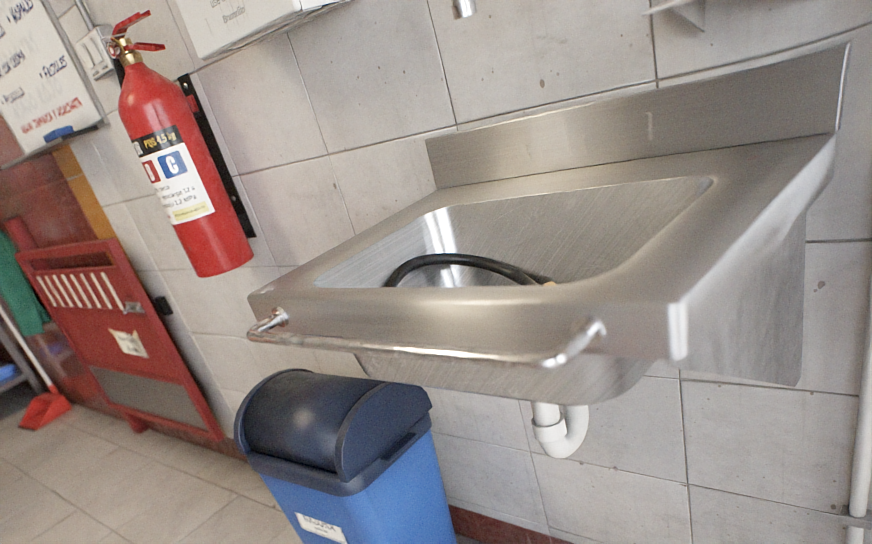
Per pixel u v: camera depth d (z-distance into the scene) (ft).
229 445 7.587
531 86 2.712
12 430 11.126
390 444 3.872
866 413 2.508
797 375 2.615
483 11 2.656
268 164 4.131
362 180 3.667
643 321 1.451
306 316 2.348
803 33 2.044
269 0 2.800
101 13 4.352
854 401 2.591
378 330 2.110
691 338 1.446
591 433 3.634
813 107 2.090
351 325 2.195
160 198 4.222
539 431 2.754
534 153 2.830
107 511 7.485
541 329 1.654
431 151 3.182
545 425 2.741
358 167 3.630
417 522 4.263
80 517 7.558
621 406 3.383
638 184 2.306
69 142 5.561
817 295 2.454
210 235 4.290
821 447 2.797
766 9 2.067
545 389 1.981
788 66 2.072
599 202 2.434
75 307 7.505
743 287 1.648
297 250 4.456
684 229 1.734
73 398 11.215
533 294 1.662
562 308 1.574
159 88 3.879
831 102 2.055
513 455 4.207
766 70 2.113
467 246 2.947
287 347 5.335
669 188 2.240
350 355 4.785
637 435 3.428
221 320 5.833
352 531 4.021
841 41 2.004
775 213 1.746
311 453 3.839
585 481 3.901
